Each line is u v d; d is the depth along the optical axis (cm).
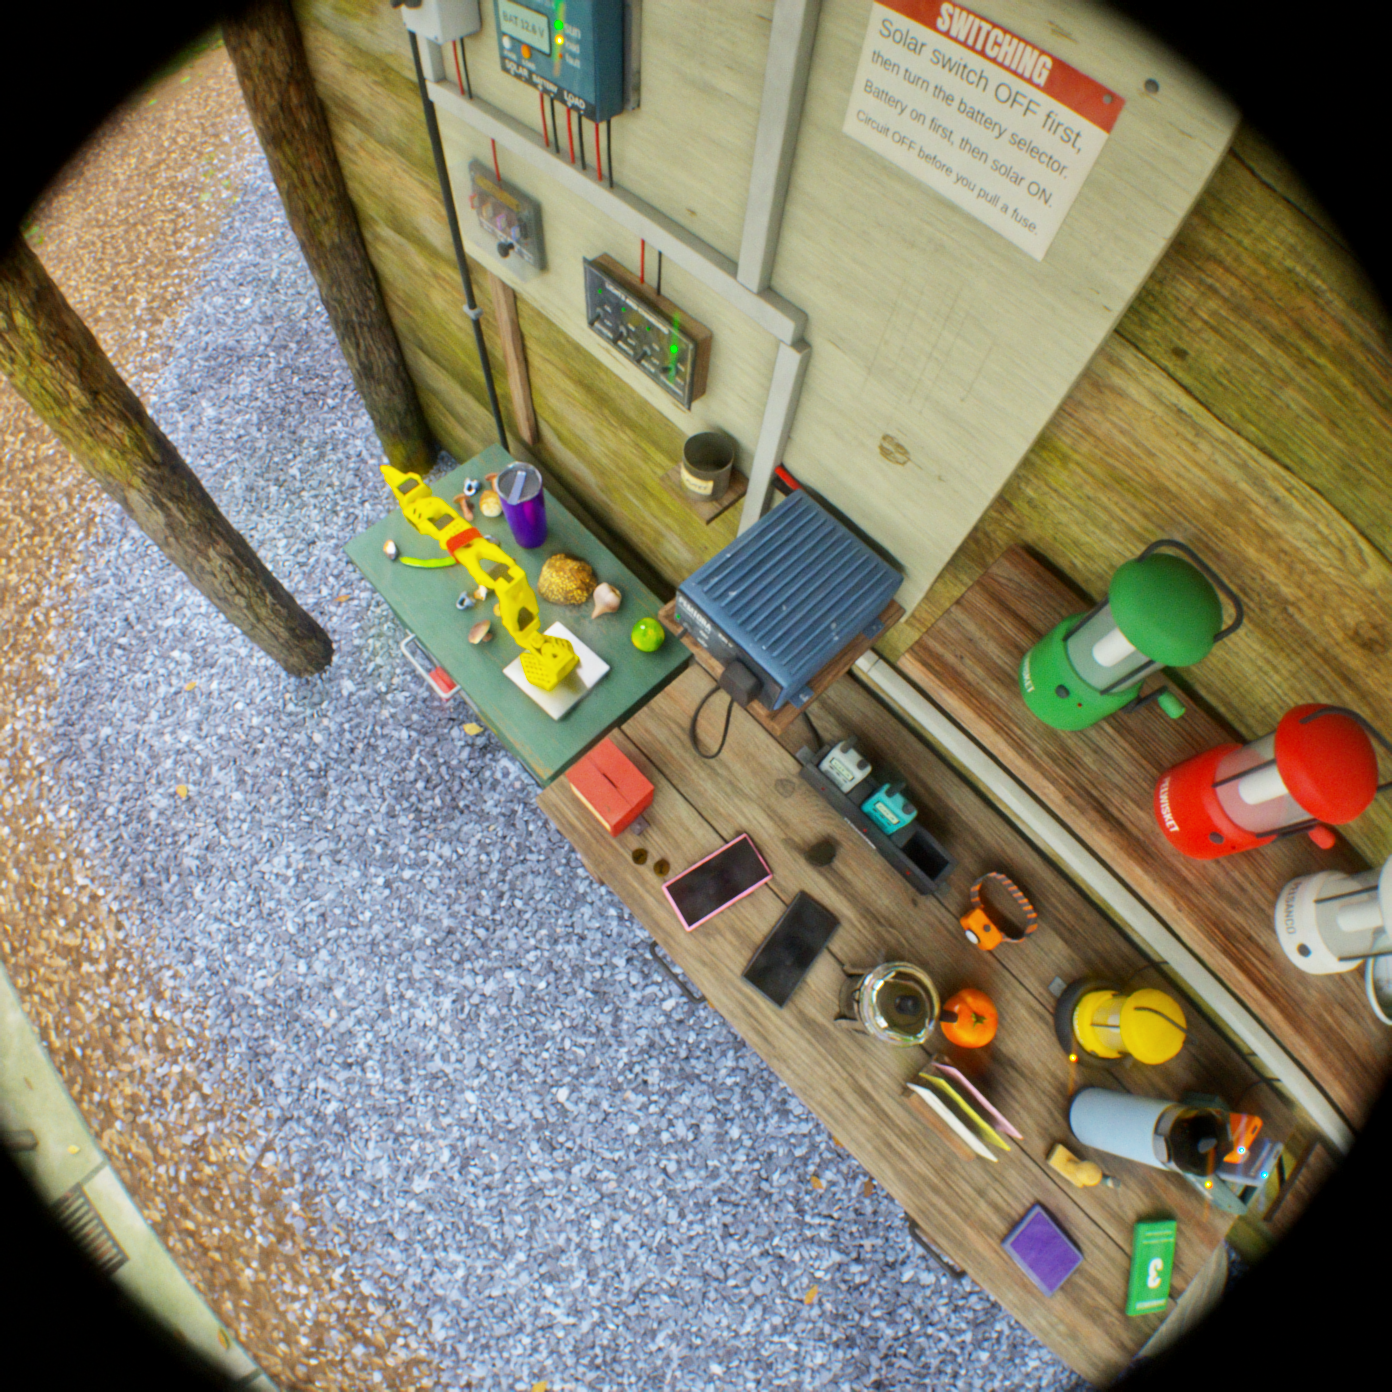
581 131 72.8
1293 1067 85.8
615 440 130.0
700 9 53.6
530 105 77.9
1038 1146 91.0
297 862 179.4
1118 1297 83.0
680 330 81.4
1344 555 48.5
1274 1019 56.0
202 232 270.2
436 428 211.4
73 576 206.0
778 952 98.6
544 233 94.3
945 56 43.0
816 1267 150.6
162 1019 161.4
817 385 75.5
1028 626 68.4
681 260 74.9
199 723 191.8
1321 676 55.5
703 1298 147.0
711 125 62.0
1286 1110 92.8
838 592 80.5
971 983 99.1
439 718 198.0
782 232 65.0
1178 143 36.2
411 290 154.7
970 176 48.1
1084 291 47.7
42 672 193.3
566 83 64.6
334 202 142.4
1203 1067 95.4
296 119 123.1
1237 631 59.8
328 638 199.8
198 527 135.5
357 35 99.2
